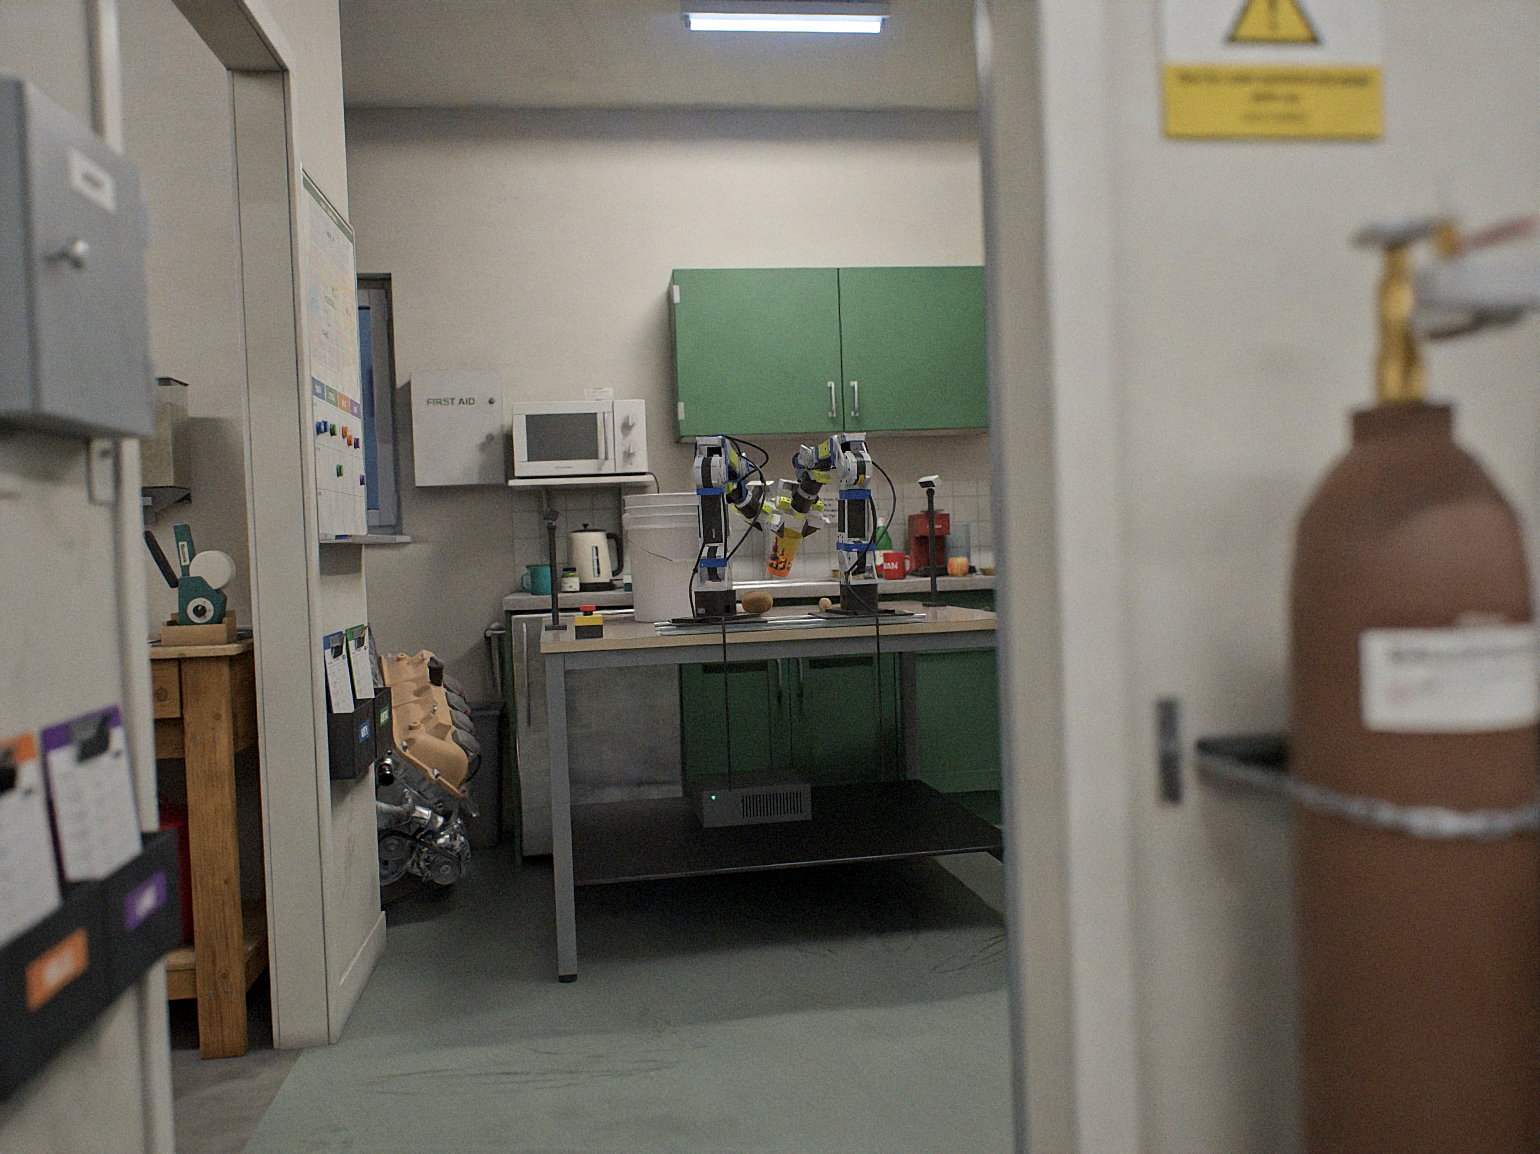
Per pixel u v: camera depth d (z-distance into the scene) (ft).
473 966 10.566
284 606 8.890
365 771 10.730
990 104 5.473
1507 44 3.992
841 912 11.681
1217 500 3.892
